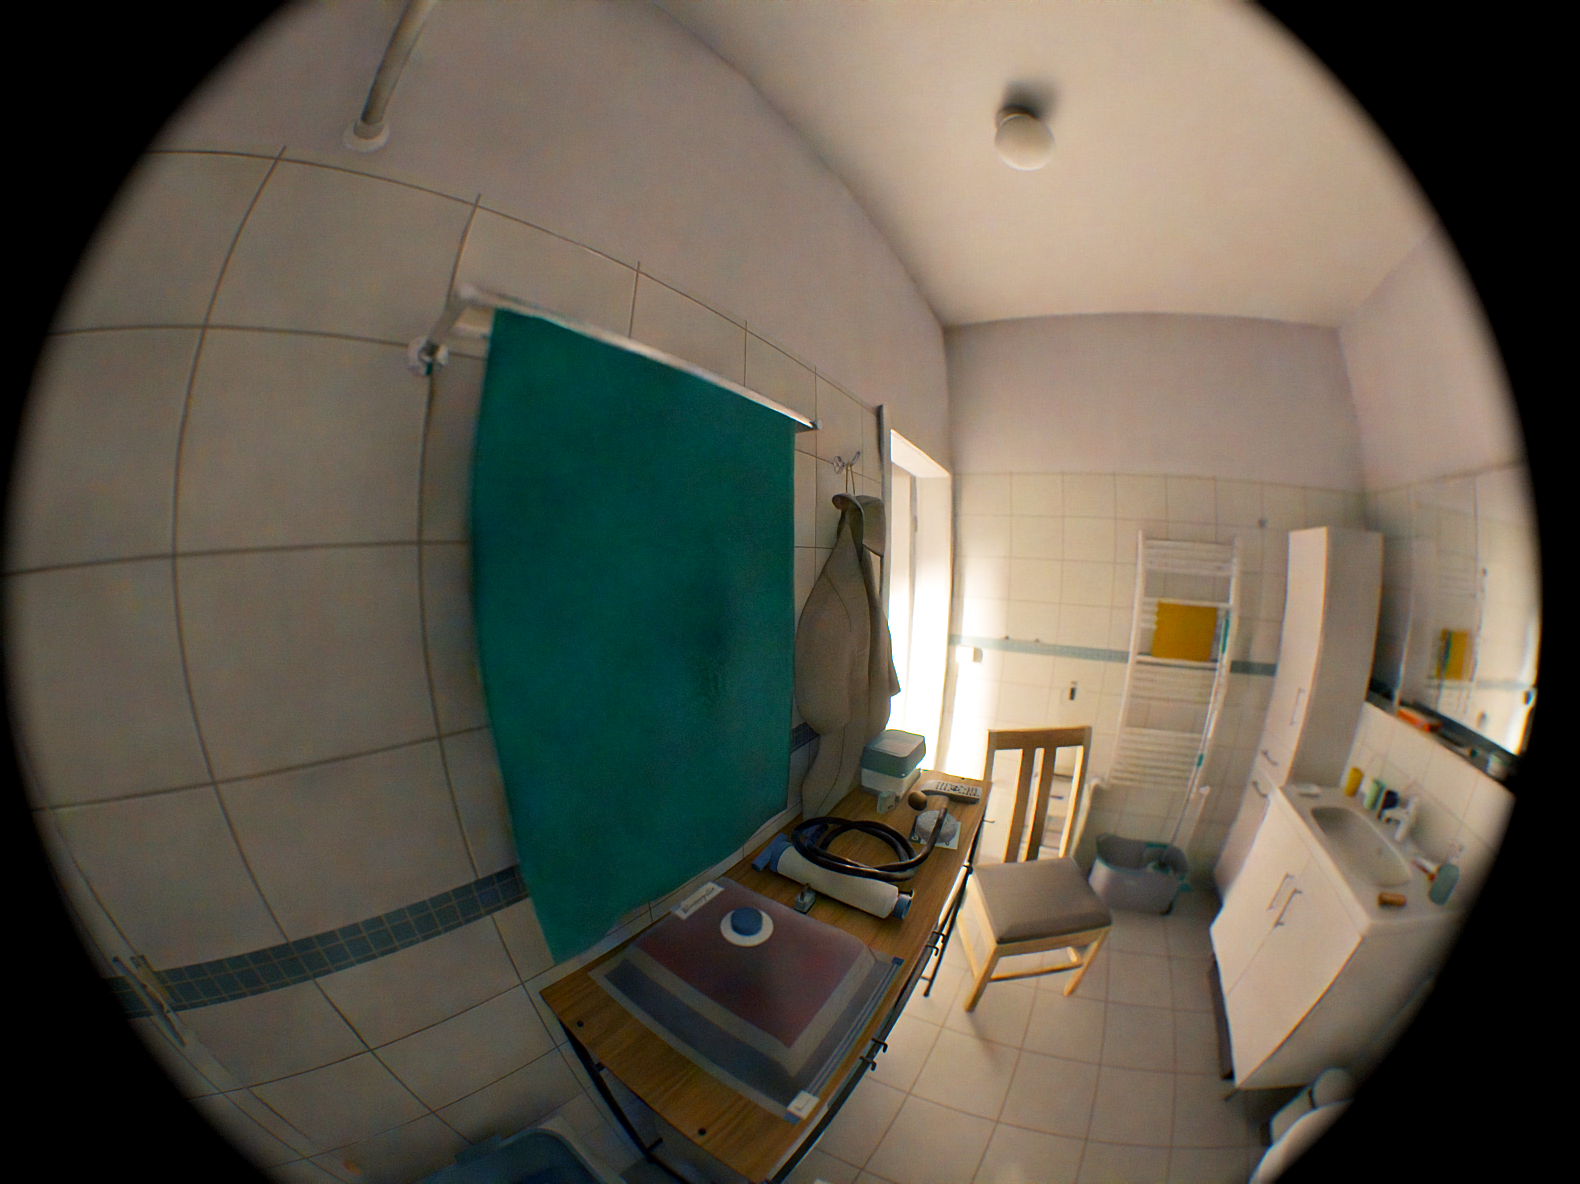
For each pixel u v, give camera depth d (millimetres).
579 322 317
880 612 1000
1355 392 637
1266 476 1062
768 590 576
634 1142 506
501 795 414
